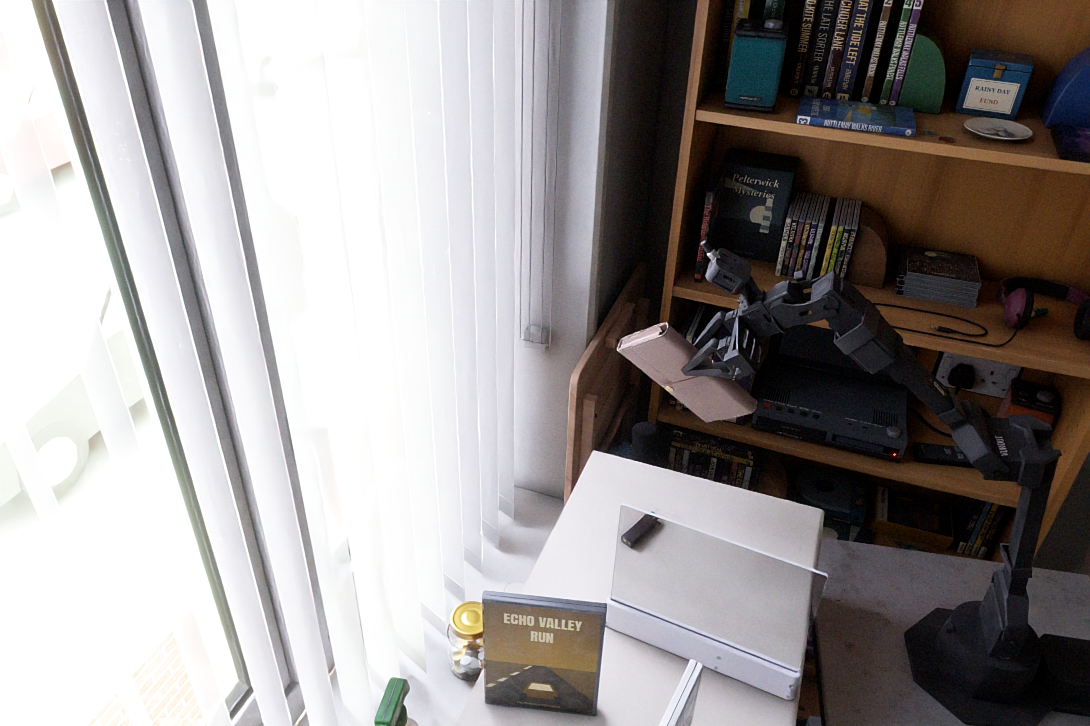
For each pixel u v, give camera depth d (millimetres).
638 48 1482
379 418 1150
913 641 1300
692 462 1886
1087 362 1435
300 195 902
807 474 2024
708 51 1422
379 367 1090
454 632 1380
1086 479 2080
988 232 1624
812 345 1841
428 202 1113
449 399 1281
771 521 1267
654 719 993
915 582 1409
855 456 1701
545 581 1162
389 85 952
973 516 1819
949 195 1614
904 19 1375
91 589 647
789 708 1009
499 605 899
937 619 1336
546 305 1549
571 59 1286
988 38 1454
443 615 1449
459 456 1476
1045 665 1222
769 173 1619
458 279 1261
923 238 1675
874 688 1240
